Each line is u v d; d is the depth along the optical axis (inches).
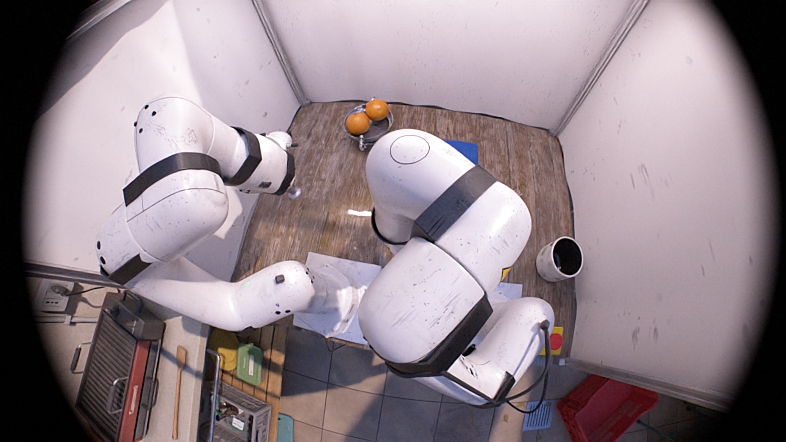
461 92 27.07
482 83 25.20
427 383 6.61
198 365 17.98
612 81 16.04
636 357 10.71
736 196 6.03
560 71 20.03
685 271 8.67
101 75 7.01
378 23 19.94
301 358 47.73
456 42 20.53
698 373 6.31
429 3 17.04
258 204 26.39
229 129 9.66
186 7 10.25
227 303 10.80
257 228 25.25
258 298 11.26
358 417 42.38
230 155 9.79
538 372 43.87
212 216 6.48
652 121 11.81
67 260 6.70
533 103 25.49
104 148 8.23
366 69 26.04
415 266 6.37
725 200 6.59
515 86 24.19
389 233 12.11
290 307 11.92
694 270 8.07
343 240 24.36
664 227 10.73
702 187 7.95
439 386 6.69
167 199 5.21
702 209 7.92
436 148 7.47
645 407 30.82
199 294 9.11
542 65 20.12
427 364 5.55
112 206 9.28
